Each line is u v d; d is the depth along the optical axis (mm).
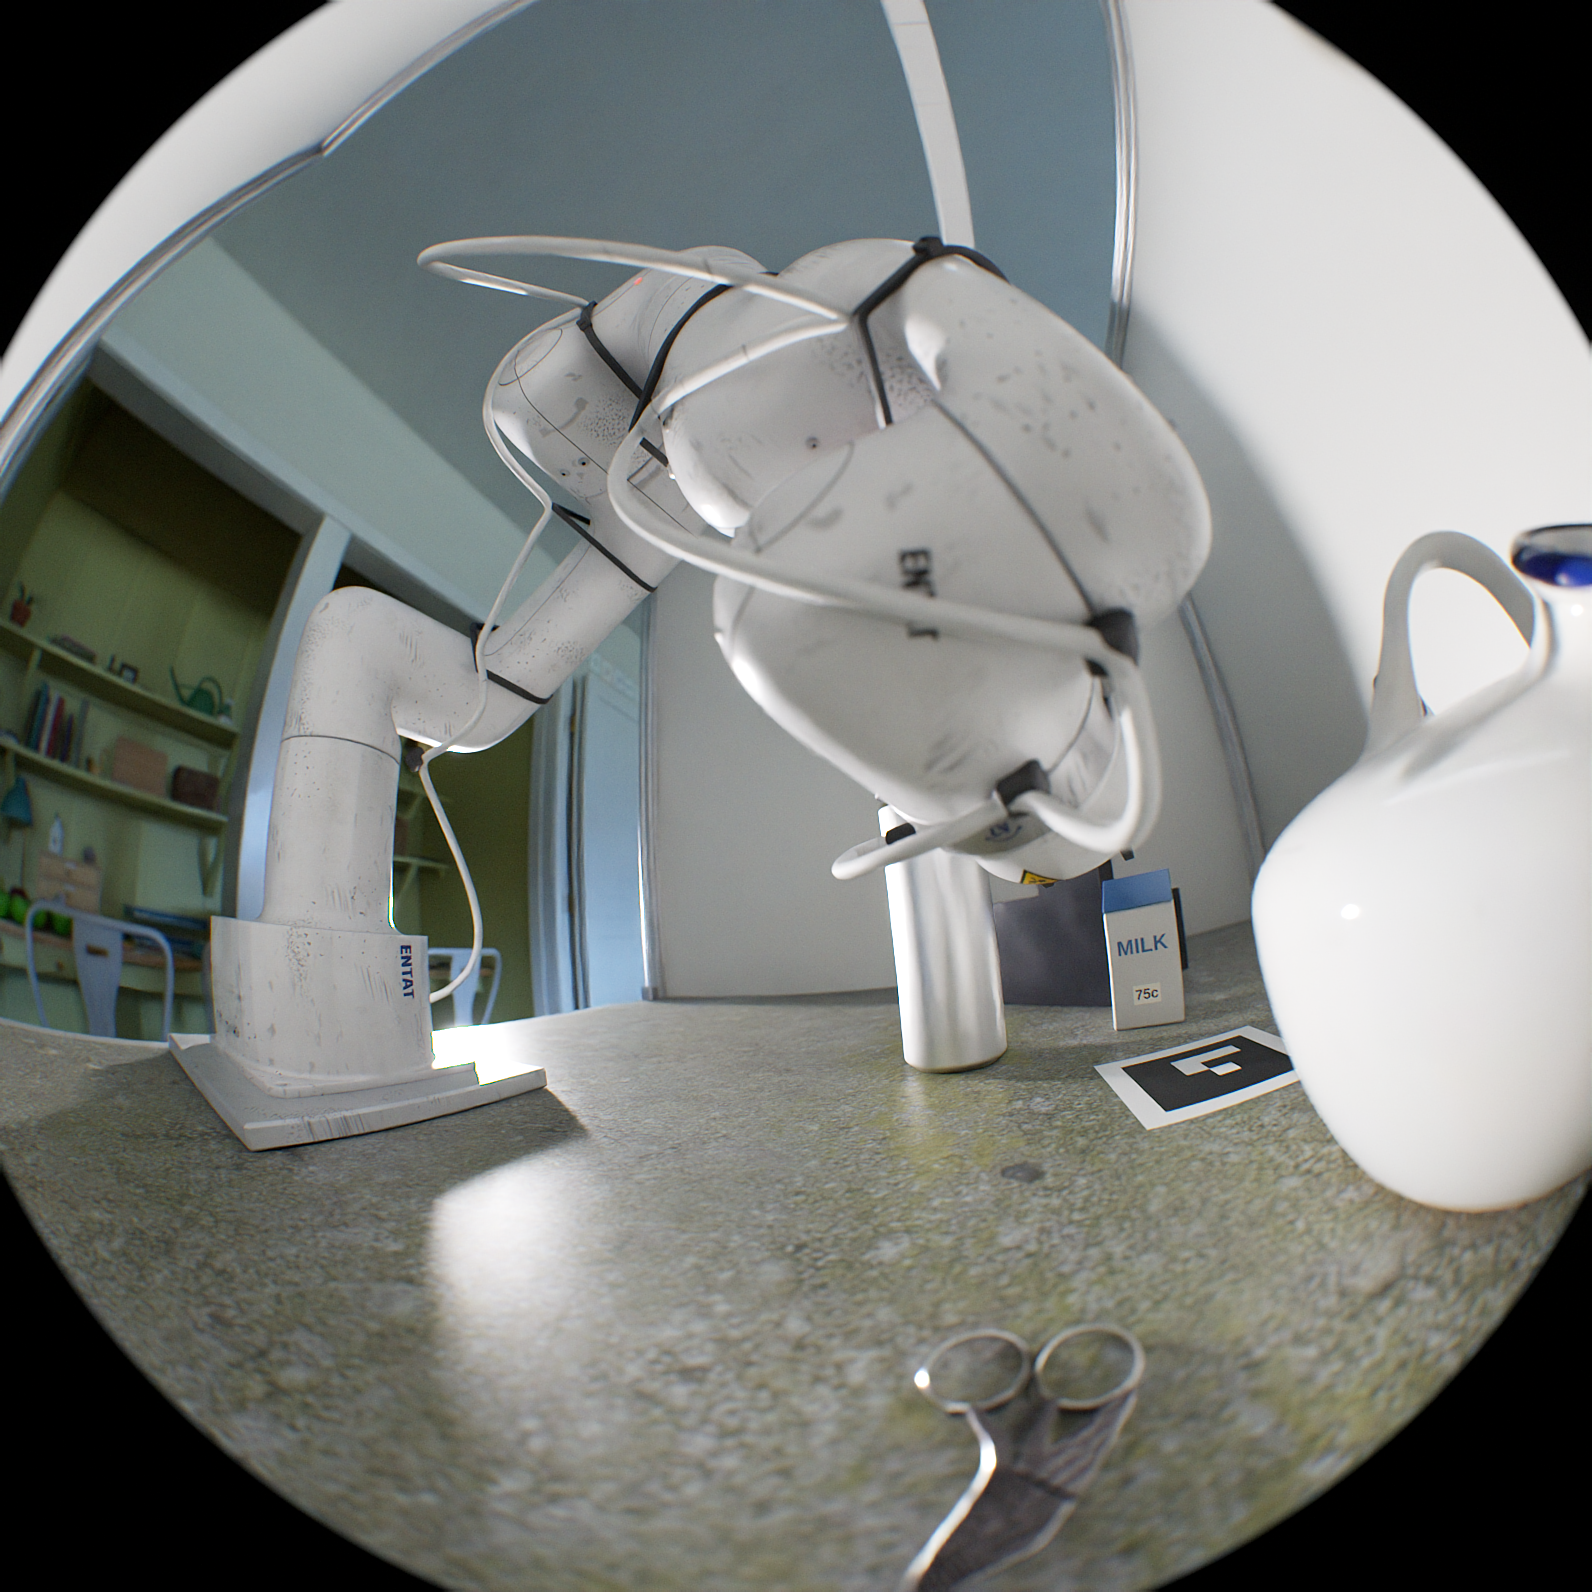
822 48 461
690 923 721
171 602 1030
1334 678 342
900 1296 78
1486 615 139
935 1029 252
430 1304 58
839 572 99
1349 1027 52
